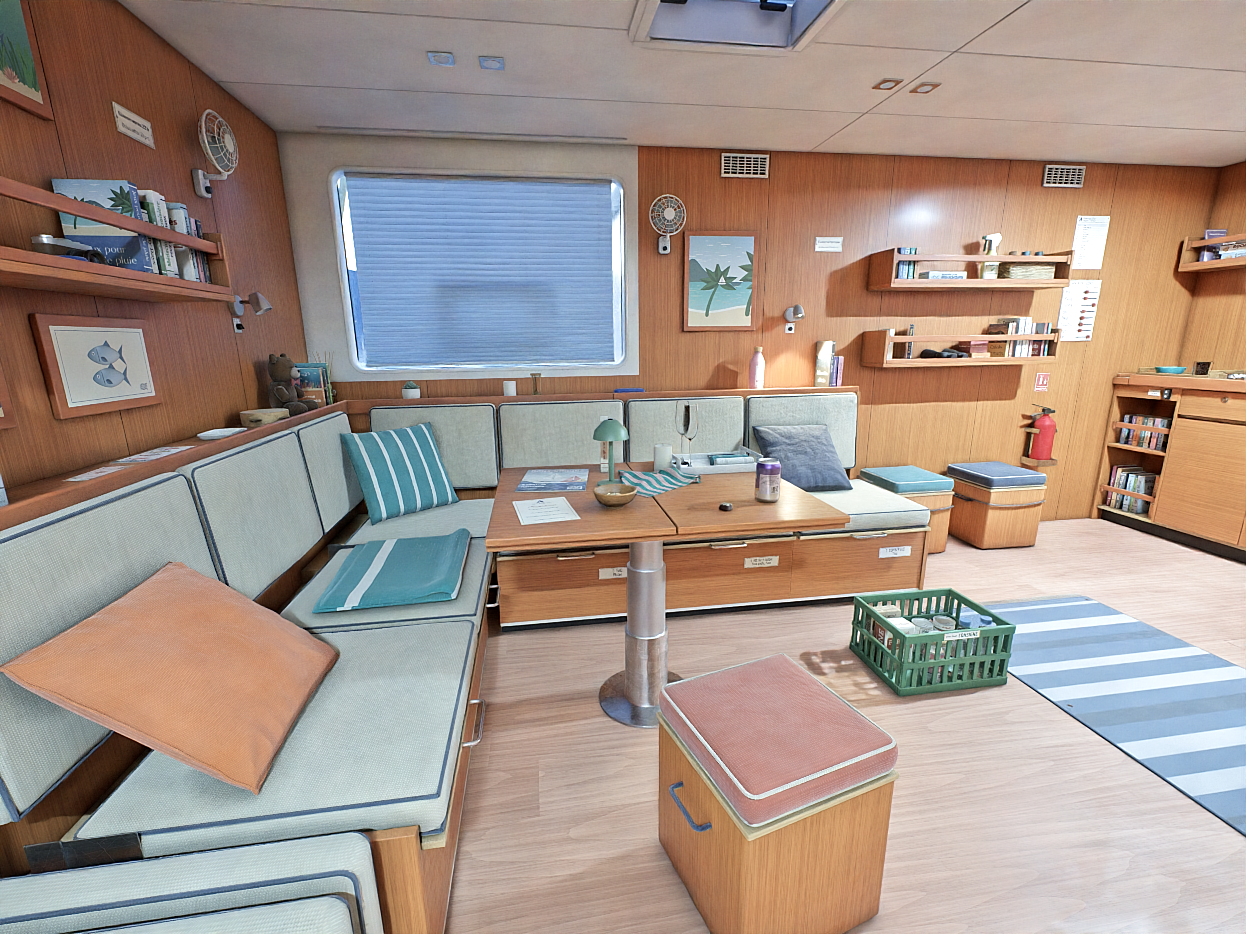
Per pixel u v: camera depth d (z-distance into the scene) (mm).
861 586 2421
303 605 1535
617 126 2414
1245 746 1570
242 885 736
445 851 1115
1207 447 2908
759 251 2856
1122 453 3457
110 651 866
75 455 1287
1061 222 3068
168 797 888
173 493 1215
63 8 1315
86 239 1281
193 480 1302
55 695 804
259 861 764
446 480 2445
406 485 2295
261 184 2265
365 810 877
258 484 1569
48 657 815
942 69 1941
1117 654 2029
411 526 2177
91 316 1354
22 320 1169
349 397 2718
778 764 969
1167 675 1900
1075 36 1738
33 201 986
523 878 1219
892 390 3147
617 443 2681
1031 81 2042
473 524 2202
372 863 815
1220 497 2863
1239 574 2699
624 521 1364
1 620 806
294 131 2419
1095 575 2711
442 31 1660
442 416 2542
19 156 1181
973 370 3195
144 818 851
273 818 858
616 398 2698
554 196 2696
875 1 1543
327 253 2561
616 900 1169
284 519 1679
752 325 2922
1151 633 2168
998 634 1819
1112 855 1254
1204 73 1999
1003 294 3115
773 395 2785
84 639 863
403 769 937
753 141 2621
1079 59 1884
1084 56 1864
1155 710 1725
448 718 1072
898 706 1770
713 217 2783
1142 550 3015
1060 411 3345
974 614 2336
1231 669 1929
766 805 914
